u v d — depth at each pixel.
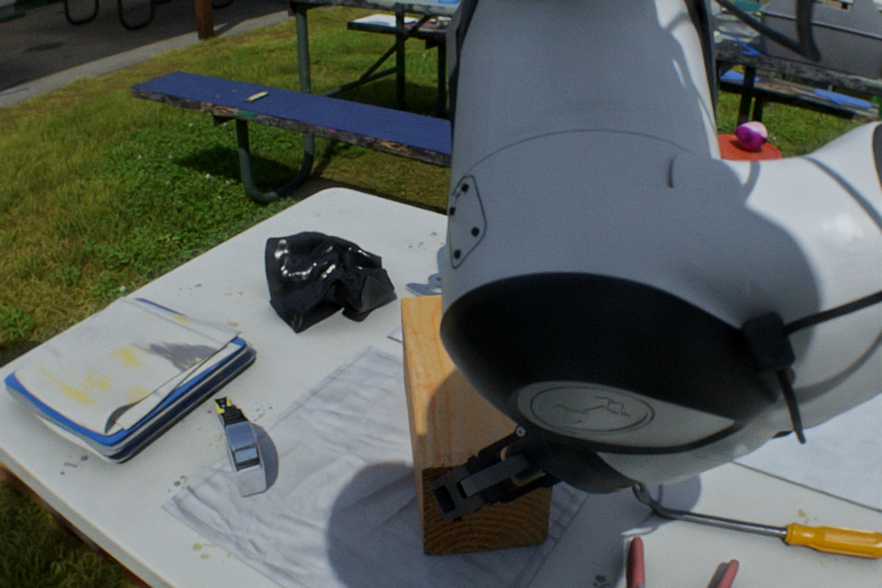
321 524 0.545
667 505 0.562
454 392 0.539
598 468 0.351
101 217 2.682
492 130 0.237
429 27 3.498
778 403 0.245
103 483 0.571
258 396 0.676
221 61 4.639
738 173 0.210
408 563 0.515
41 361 0.645
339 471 0.594
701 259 0.200
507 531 0.514
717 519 0.535
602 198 0.205
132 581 1.329
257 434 0.630
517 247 0.208
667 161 0.215
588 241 0.200
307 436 0.629
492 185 0.224
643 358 0.200
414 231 0.966
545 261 0.202
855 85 1.738
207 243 2.467
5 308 2.092
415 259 0.902
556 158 0.215
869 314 0.201
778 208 0.203
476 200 0.228
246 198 2.837
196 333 0.703
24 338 1.999
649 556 0.518
